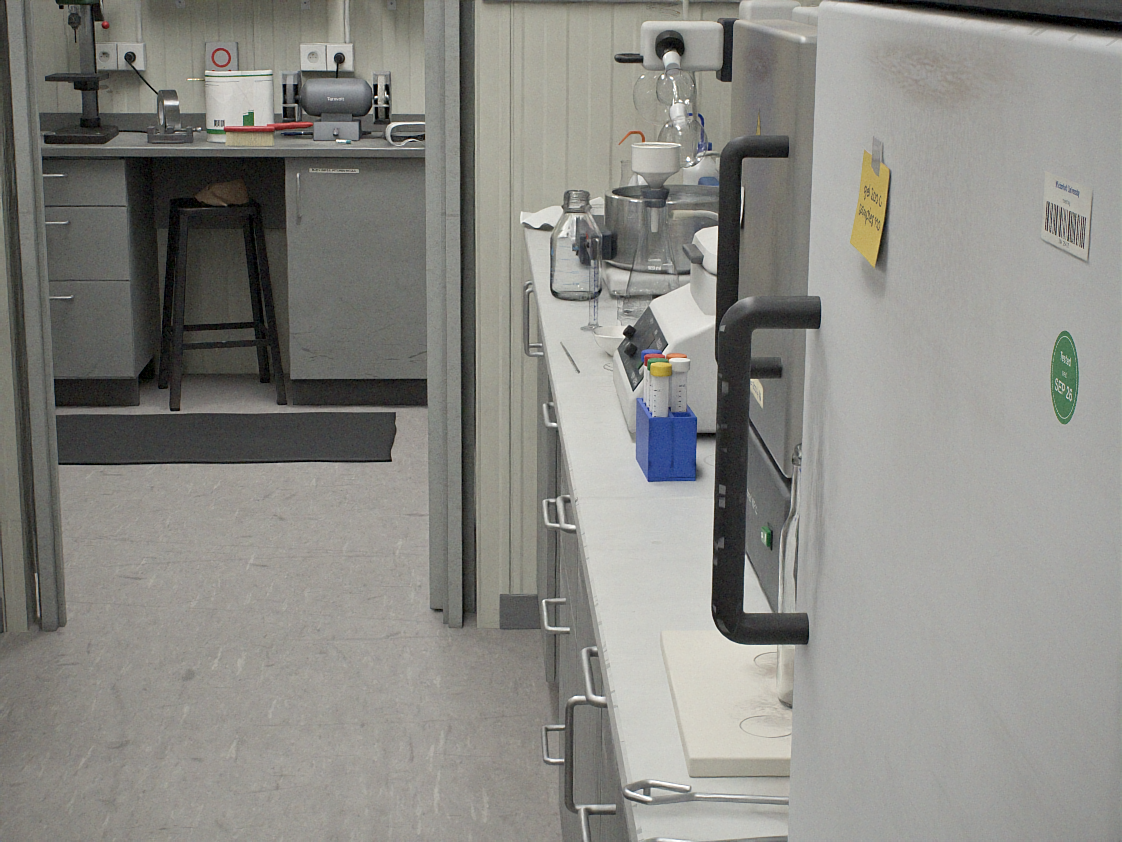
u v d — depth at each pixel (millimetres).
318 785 3499
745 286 1805
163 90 6434
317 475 5570
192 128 6289
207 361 6892
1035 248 648
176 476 5548
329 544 4922
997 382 696
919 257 817
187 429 6069
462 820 3362
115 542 4926
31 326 4122
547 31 4026
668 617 1665
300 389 6420
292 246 6241
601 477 2109
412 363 6346
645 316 2466
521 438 4224
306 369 6336
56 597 4283
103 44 6570
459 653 4163
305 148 6142
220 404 6433
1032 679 653
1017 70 669
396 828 3329
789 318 1048
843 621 988
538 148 4081
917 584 823
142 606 4447
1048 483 634
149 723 3774
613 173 4100
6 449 4181
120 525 5072
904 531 847
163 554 4831
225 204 6279
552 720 3803
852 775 966
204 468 5636
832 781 1020
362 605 4464
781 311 1047
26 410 4269
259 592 4550
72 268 6227
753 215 1752
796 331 1557
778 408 1611
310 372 6339
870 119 917
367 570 4717
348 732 3737
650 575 1778
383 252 6258
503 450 4229
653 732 1419
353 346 6325
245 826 3333
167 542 4929
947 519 770
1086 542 595
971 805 734
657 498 2034
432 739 3707
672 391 2107
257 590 4564
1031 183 652
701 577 1773
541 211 4026
